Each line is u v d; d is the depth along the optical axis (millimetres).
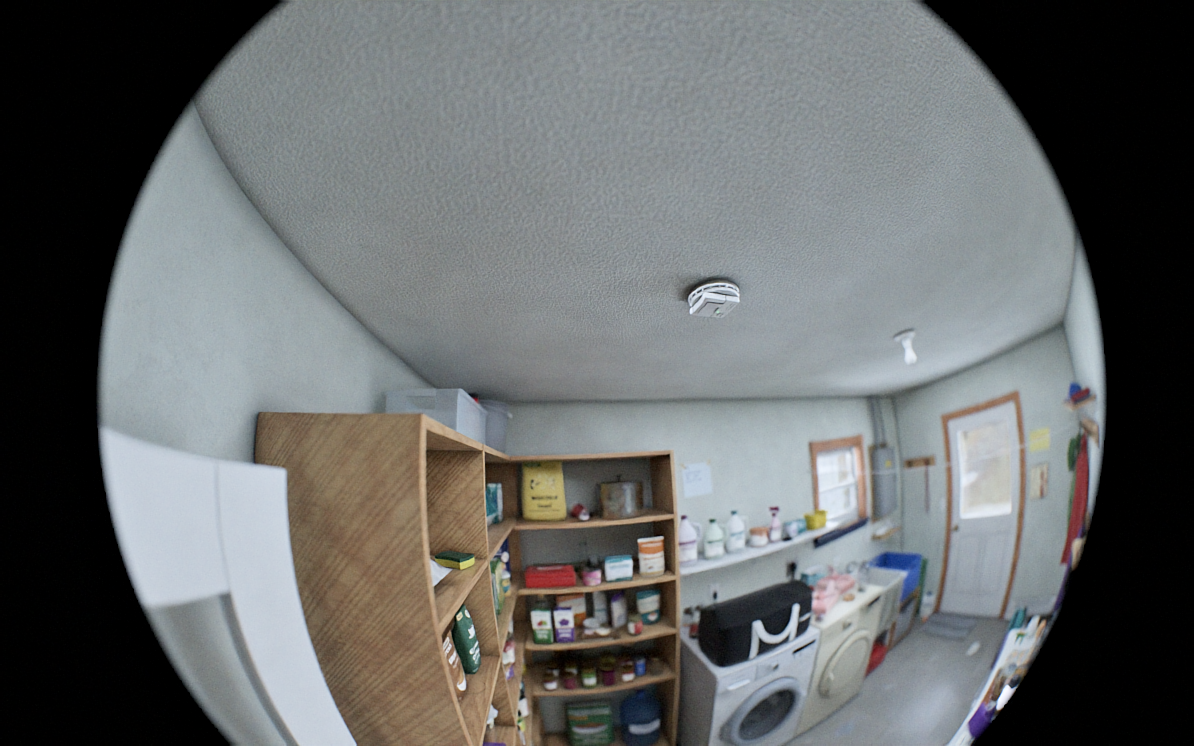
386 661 290
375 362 847
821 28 104
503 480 1667
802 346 1126
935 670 639
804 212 444
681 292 757
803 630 1129
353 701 239
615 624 1398
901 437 2313
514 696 782
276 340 388
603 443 1846
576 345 1065
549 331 945
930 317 758
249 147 125
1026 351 705
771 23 128
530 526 1337
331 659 259
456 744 261
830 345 1110
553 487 1509
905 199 323
